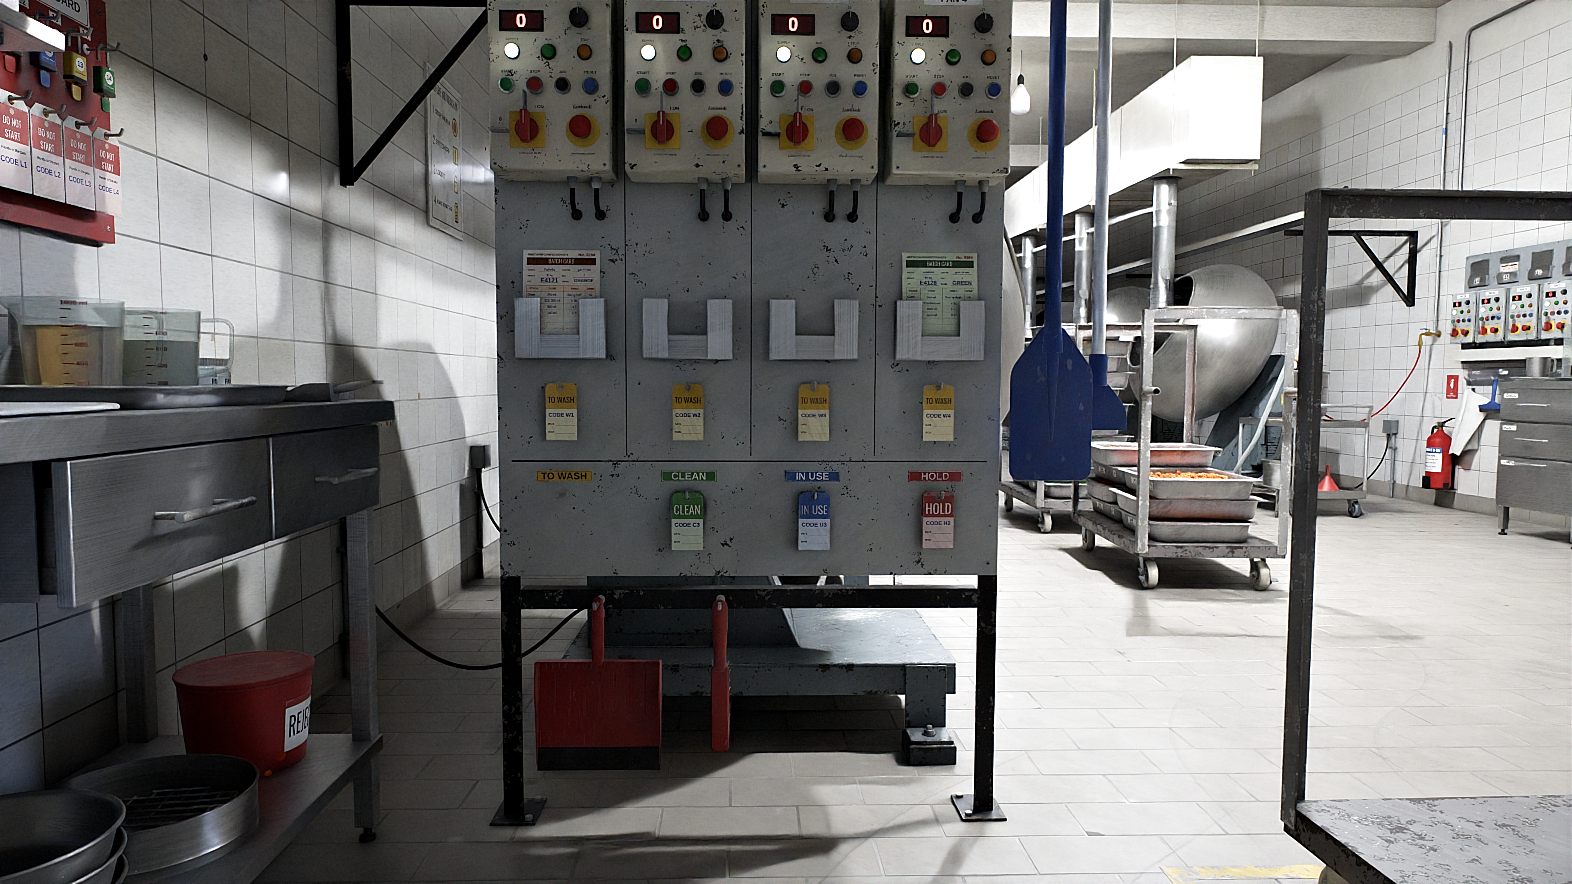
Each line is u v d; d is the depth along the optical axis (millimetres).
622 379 1959
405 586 3531
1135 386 7874
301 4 2697
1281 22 7217
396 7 3432
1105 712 2692
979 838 1948
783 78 1822
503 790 2167
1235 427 7760
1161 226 7685
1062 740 2481
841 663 2407
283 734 1751
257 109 2455
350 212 3034
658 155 1824
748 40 1922
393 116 3404
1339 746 2447
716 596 2011
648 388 1962
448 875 1796
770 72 1820
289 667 1793
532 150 1817
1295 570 1611
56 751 1741
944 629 3584
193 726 1703
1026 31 7167
